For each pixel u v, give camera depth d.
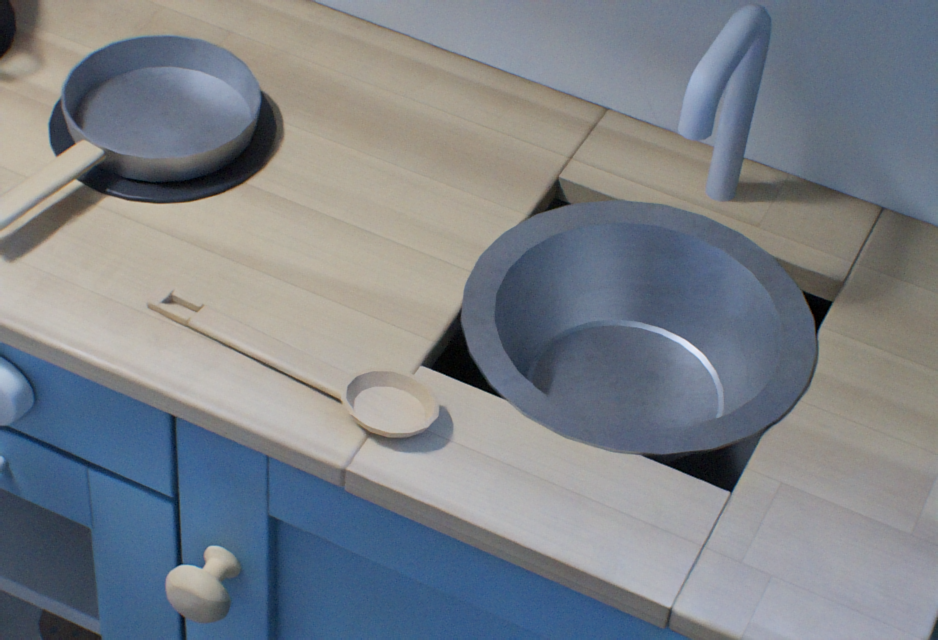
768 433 0.904
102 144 0.974
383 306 0.943
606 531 0.857
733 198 1.017
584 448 0.889
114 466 0.968
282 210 0.985
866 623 0.833
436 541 0.891
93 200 0.979
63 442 0.974
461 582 0.902
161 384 0.897
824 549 0.859
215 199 0.986
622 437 0.894
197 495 0.953
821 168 1.021
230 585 0.992
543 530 0.854
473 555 0.885
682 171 1.029
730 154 0.992
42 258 0.948
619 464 0.884
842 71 0.977
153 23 1.082
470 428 0.892
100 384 0.928
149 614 1.046
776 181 1.029
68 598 1.141
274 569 0.978
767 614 0.832
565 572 0.847
